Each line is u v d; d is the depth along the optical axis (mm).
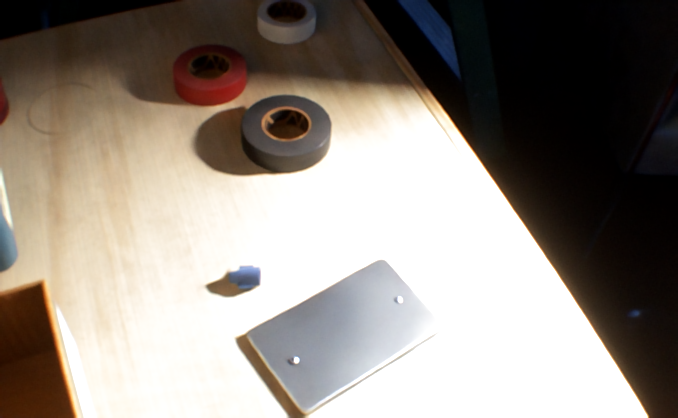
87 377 418
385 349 447
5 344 398
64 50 624
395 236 513
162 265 479
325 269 489
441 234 518
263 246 497
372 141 575
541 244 1688
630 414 431
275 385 428
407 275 491
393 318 462
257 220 512
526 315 477
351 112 596
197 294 466
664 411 1408
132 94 590
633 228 1748
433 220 526
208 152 552
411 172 556
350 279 480
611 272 1648
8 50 620
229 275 469
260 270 477
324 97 606
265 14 648
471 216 532
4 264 451
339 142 571
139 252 484
